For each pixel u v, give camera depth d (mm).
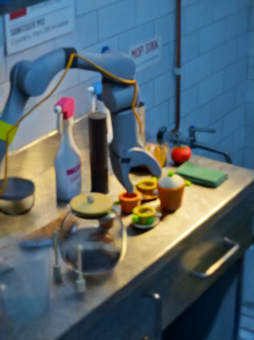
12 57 2128
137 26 2583
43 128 2305
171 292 2018
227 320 2523
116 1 2458
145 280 1867
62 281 1803
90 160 2142
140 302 1896
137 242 1952
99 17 2405
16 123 1757
